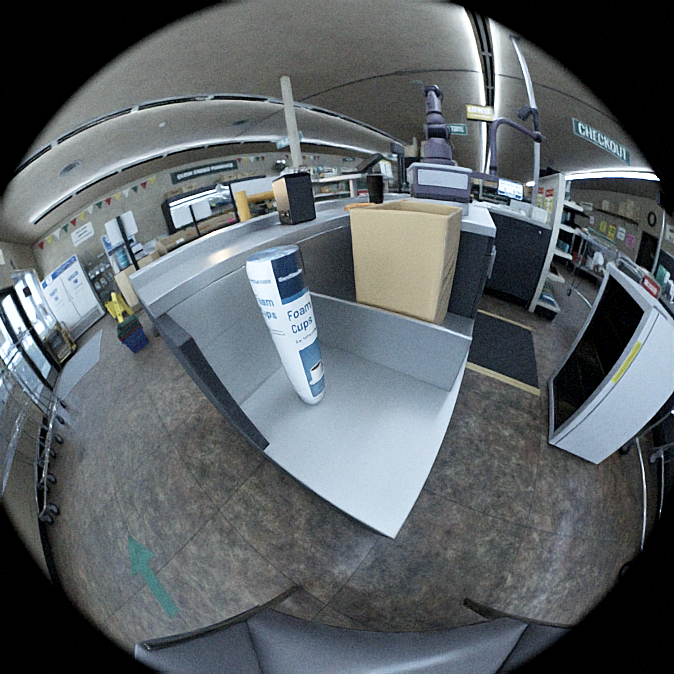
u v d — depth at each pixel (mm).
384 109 2882
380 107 2779
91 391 1350
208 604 342
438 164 470
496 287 1625
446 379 432
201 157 4074
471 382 1070
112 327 2572
